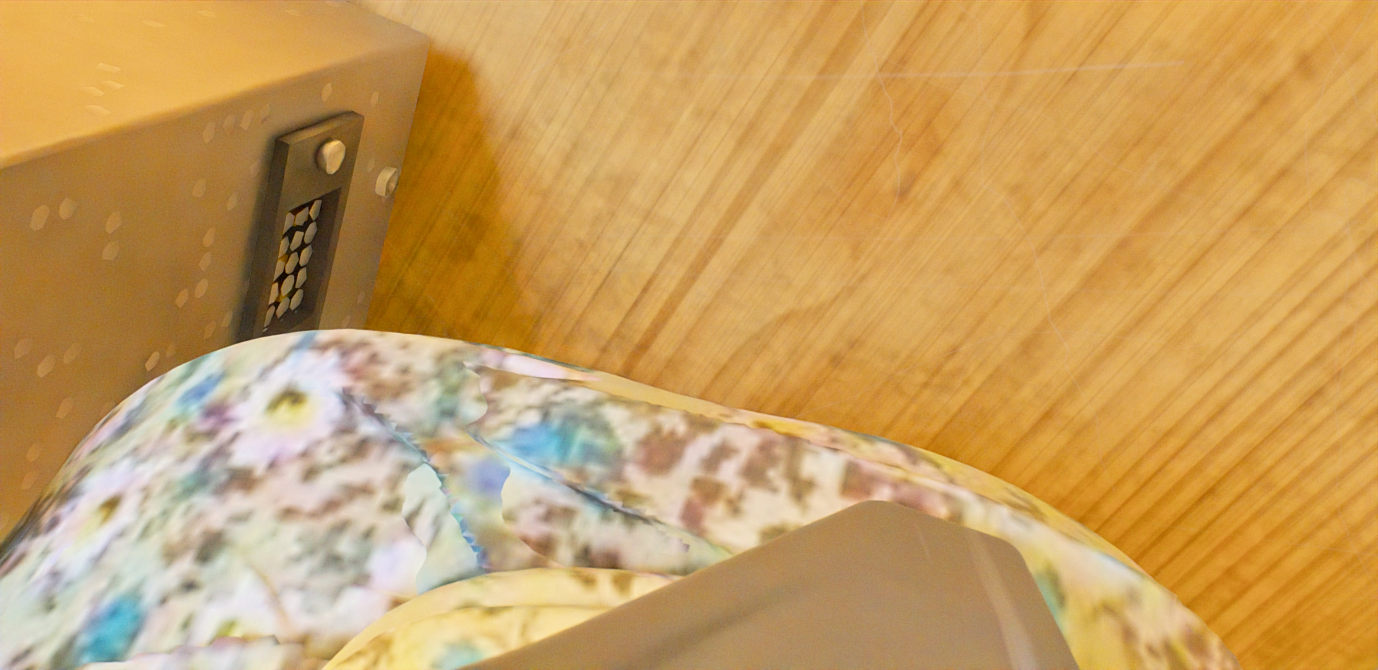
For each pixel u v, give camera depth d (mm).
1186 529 232
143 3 193
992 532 96
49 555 117
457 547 100
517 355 114
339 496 106
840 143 225
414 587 100
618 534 98
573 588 90
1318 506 224
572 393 106
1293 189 208
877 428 242
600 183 241
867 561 82
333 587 100
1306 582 229
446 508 103
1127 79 209
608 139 237
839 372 240
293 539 103
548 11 232
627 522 99
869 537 85
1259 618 233
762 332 242
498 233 250
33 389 158
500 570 96
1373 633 229
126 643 102
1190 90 207
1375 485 220
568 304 251
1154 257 217
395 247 258
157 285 174
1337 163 205
